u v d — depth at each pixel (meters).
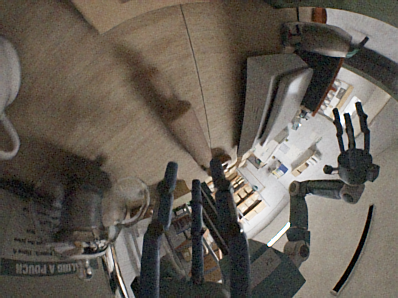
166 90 0.082
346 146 0.593
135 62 0.066
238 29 0.069
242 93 0.163
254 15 0.051
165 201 0.084
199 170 0.299
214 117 0.176
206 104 0.147
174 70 0.091
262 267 0.166
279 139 1.841
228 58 0.101
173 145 0.175
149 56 0.068
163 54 0.072
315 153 1.325
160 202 0.084
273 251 0.193
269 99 0.112
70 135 0.069
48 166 0.062
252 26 0.066
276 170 2.605
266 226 2.251
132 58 0.062
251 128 0.180
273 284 0.108
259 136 0.191
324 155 1.110
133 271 0.334
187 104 0.100
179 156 0.205
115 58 0.054
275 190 2.825
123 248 0.418
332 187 0.139
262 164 2.992
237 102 0.175
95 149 0.101
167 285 0.052
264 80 0.093
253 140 0.195
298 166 1.788
